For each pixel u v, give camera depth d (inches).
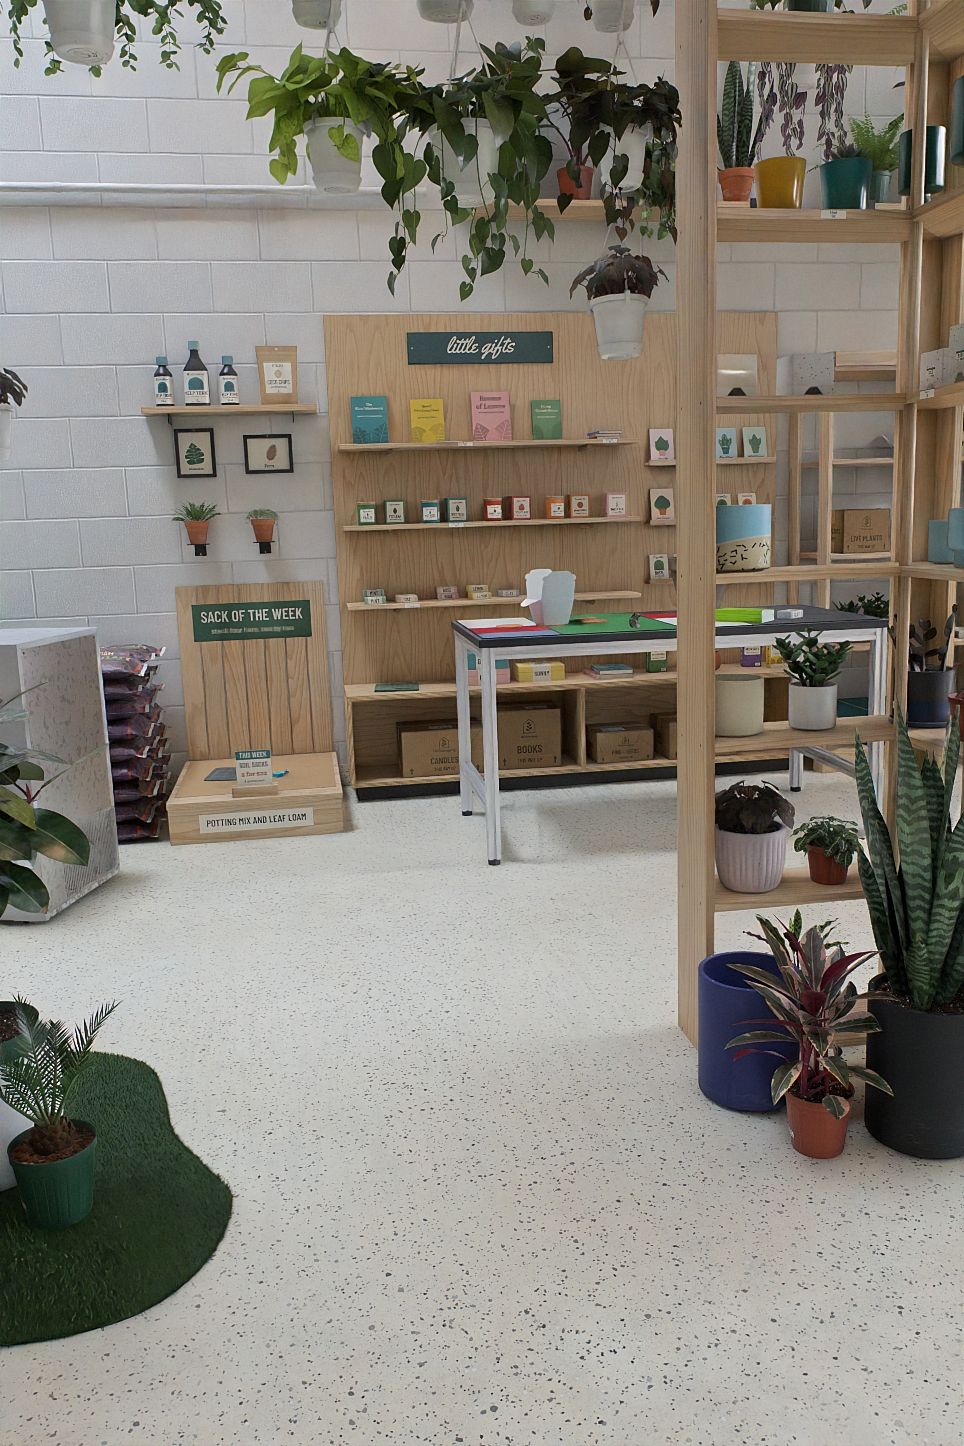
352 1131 87.36
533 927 129.01
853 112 194.77
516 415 193.31
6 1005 85.26
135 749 166.34
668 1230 74.15
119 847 166.50
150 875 152.73
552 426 193.41
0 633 142.33
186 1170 82.51
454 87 83.21
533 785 193.97
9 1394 61.94
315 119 79.61
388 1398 60.79
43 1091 74.93
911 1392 60.03
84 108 175.30
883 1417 58.46
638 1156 82.73
